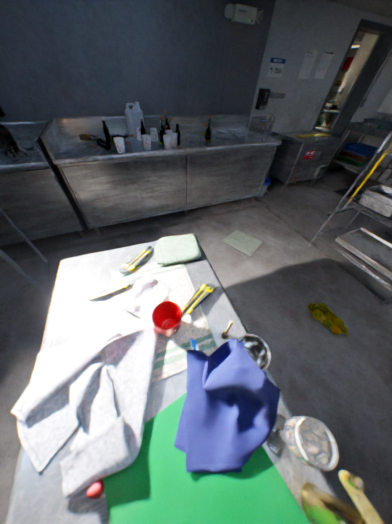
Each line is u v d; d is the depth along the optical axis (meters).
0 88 1.555
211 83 2.145
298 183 3.519
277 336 1.421
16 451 0.930
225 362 0.421
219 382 0.407
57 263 1.835
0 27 1.358
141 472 0.349
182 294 0.636
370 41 3.444
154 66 1.850
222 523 0.312
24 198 1.565
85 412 0.396
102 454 0.342
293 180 2.949
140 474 0.347
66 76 1.660
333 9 2.114
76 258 0.736
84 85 1.745
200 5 1.687
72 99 1.777
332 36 2.308
